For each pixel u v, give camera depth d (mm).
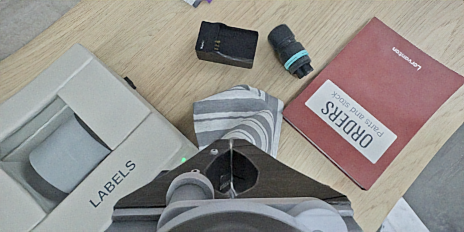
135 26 422
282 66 402
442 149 1252
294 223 62
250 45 377
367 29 394
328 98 371
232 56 369
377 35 392
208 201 71
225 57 374
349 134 359
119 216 87
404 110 365
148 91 397
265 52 408
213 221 56
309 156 370
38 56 413
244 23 420
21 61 411
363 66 381
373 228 348
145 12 428
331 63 383
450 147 1253
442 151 1250
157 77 402
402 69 379
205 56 384
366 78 377
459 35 407
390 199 356
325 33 413
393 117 363
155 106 391
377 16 418
